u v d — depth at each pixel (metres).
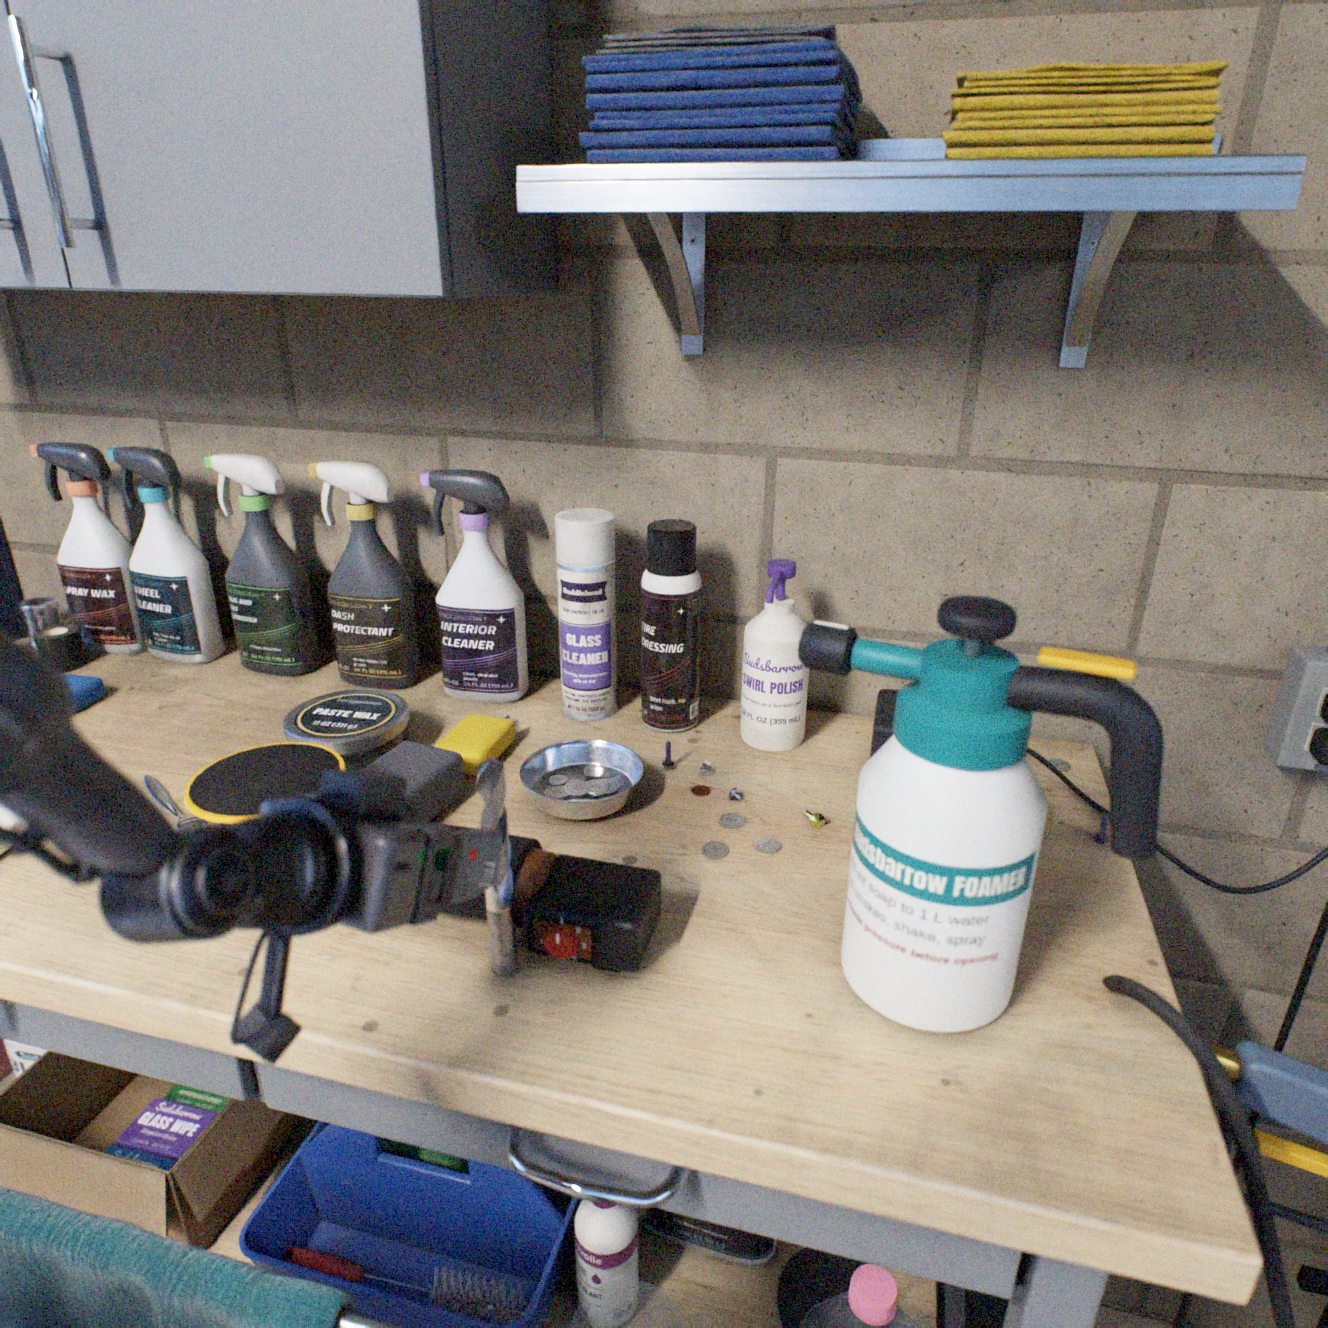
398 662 1.117
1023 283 0.881
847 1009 0.653
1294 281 0.824
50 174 0.767
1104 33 0.795
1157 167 0.620
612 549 1.005
